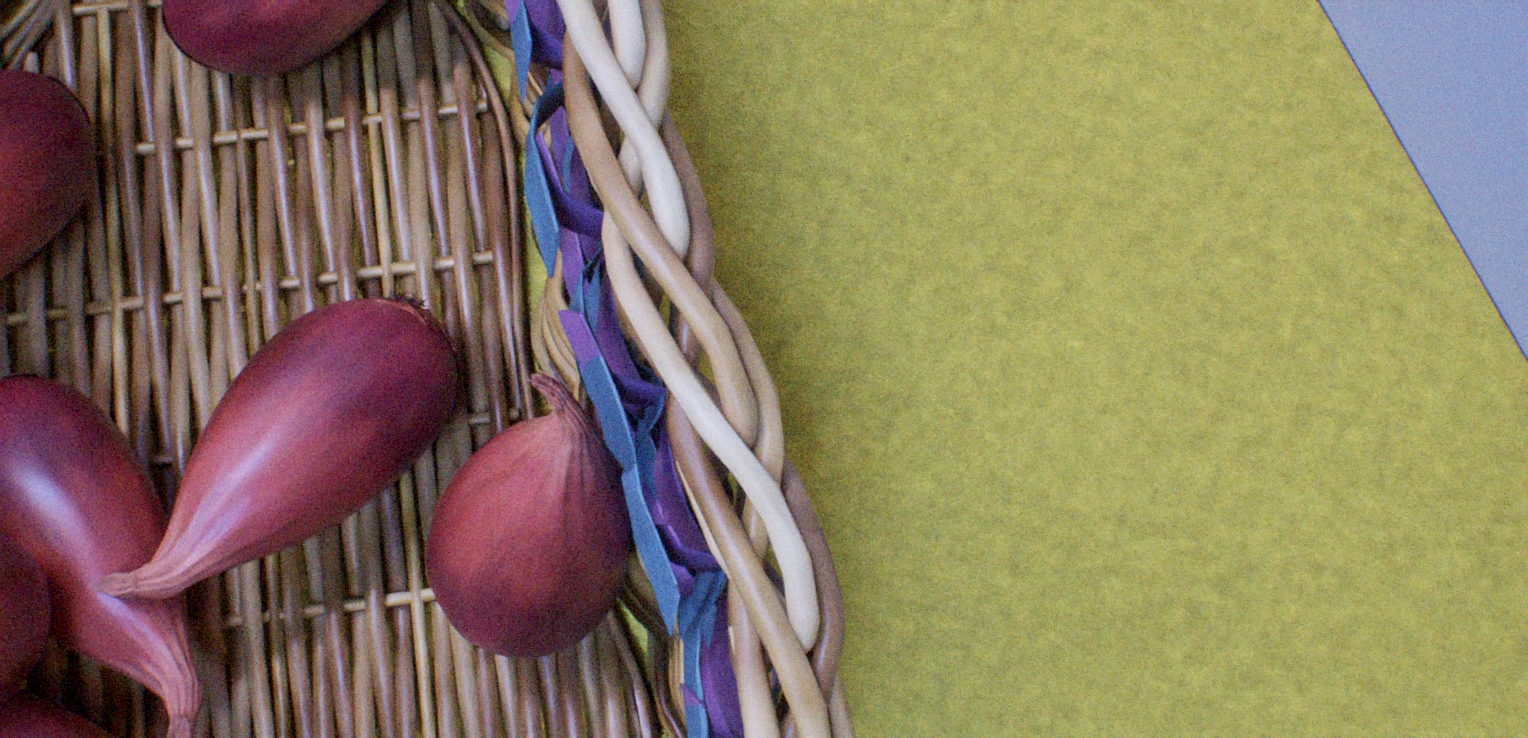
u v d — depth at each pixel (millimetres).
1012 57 503
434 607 459
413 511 462
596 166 348
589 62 353
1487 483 470
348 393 425
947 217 490
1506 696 455
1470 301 483
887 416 475
